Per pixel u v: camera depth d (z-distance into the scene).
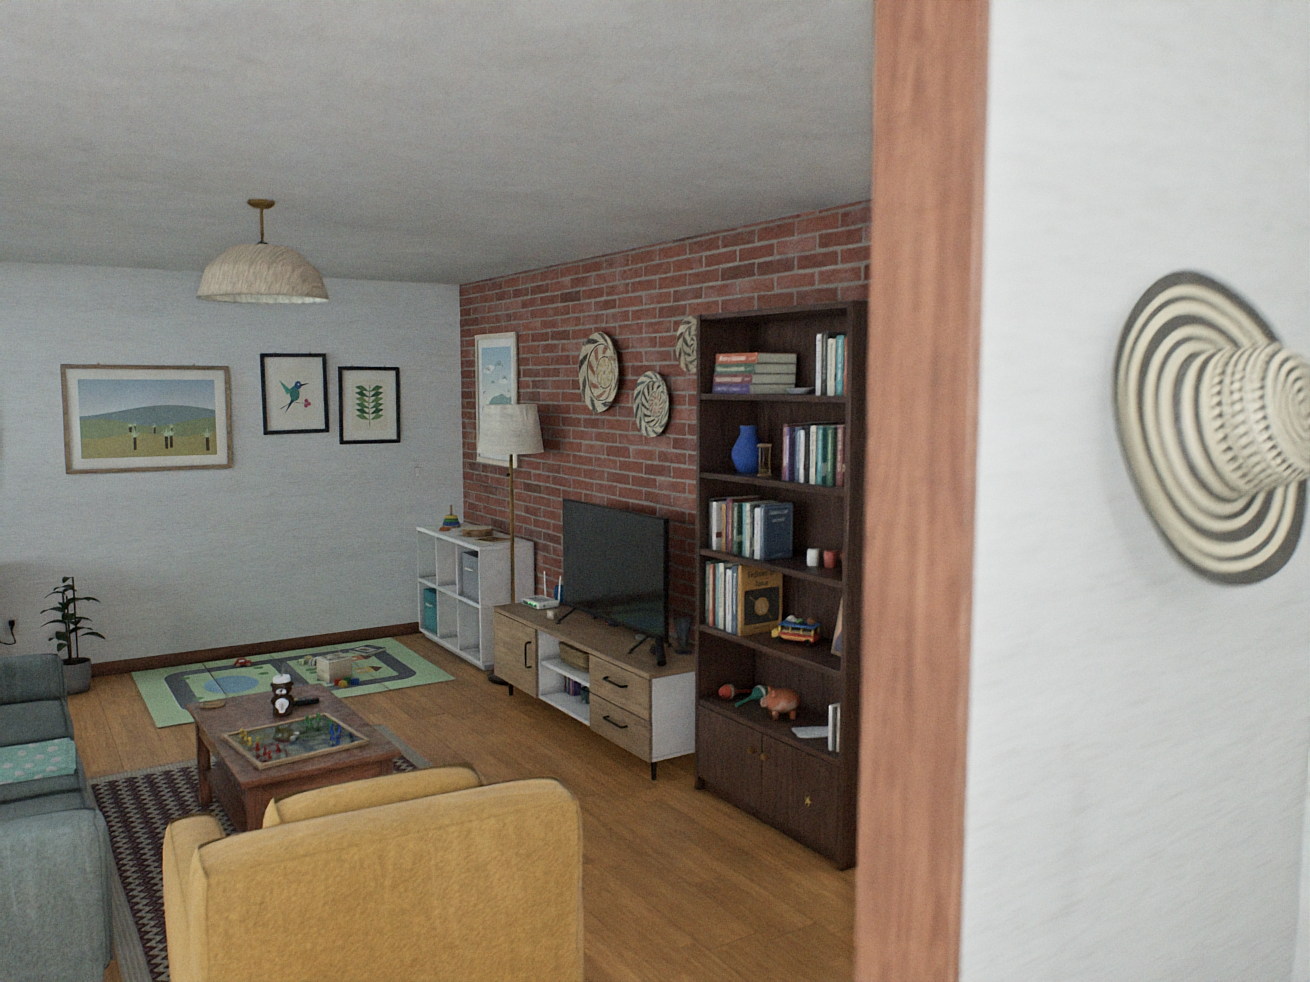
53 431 5.807
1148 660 1.256
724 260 4.531
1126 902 1.277
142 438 6.049
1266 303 1.339
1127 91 1.138
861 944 1.192
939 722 1.074
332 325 6.612
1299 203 1.365
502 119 2.634
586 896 3.449
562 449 5.910
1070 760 1.185
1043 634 1.136
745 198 3.767
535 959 2.255
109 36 1.983
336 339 6.634
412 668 6.185
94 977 2.675
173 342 6.109
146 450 6.066
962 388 1.024
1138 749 1.261
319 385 6.586
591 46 2.061
